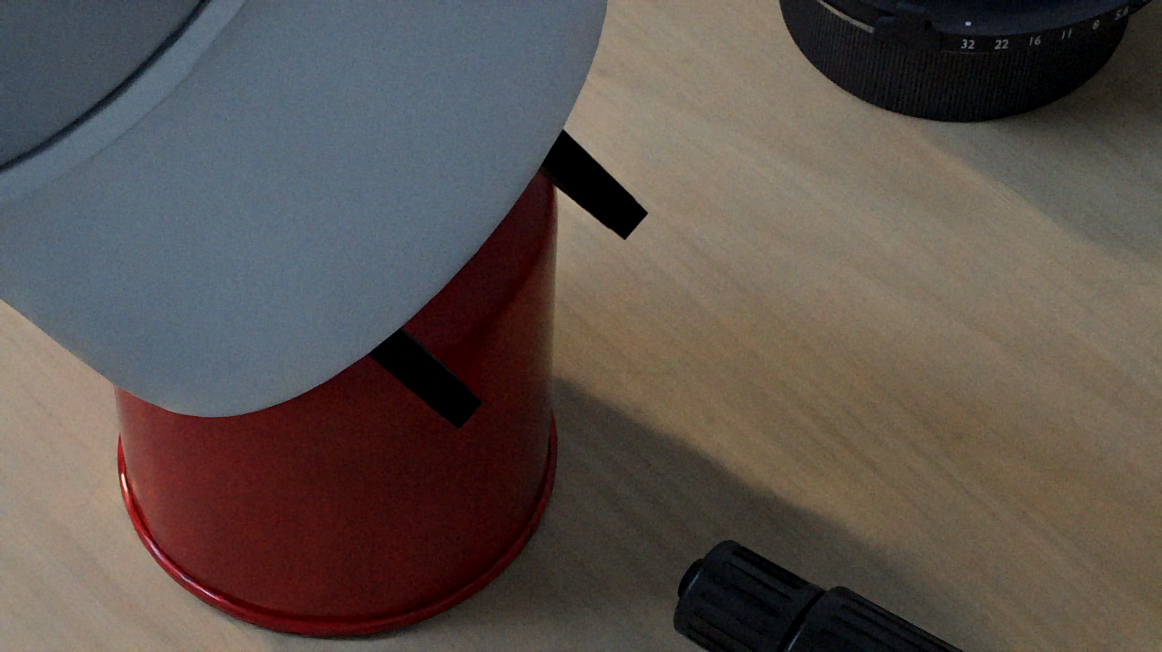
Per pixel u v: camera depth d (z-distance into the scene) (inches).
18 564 20.39
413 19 13.00
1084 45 21.74
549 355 19.36
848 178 21.81
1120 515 20.25
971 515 20.30
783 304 21.26
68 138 12.14
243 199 13.06
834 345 21.06
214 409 14.11
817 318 21.18
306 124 12.96
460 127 13.32
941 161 21.85
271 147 12.95
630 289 21.38
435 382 14.69
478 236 13.71
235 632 20.05
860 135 22.01
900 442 20.62
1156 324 21.04
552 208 18.53
